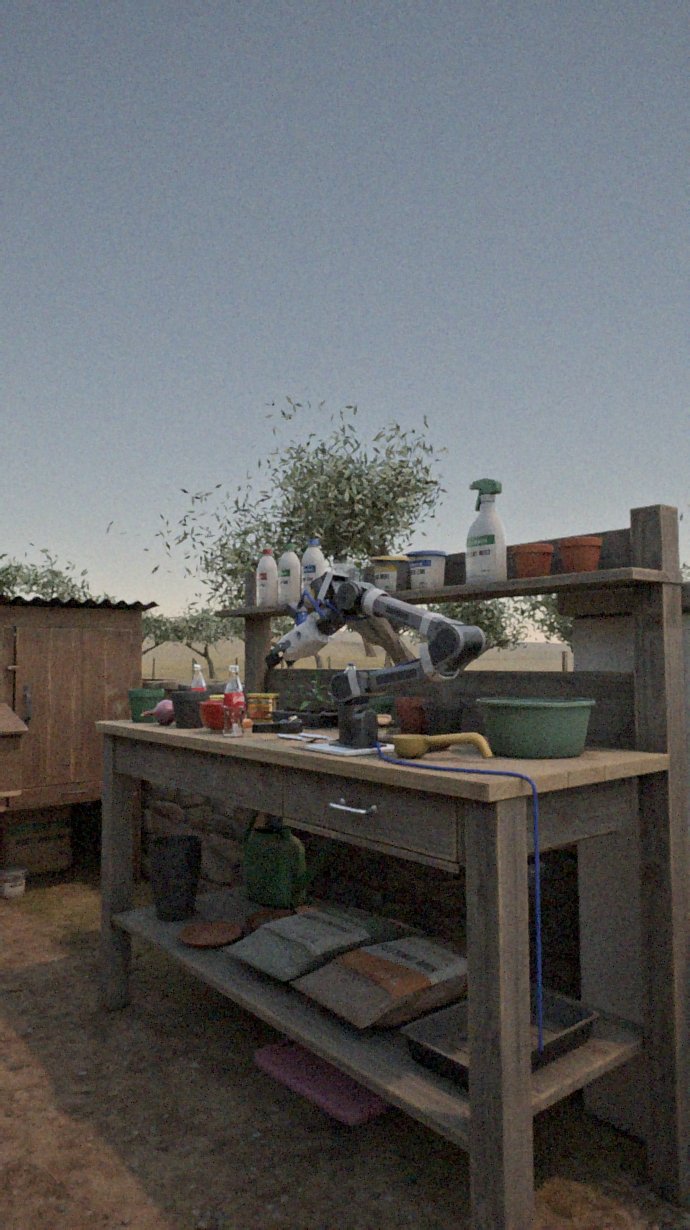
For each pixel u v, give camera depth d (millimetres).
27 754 3392
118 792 2403
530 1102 1234
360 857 2519
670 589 1583
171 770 2103
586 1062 1483
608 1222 1460
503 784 1224
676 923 1535
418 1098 1365
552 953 1961
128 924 2276
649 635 1586
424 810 1358
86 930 3056
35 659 3433
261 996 1782
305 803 1629
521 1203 1209
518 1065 1221
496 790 1213
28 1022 2281
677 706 1578
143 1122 1787
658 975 1548
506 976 1213
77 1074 1991
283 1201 1524
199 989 2505
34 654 3431
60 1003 2407
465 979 1706
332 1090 1859
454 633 1412
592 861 1807
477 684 2003
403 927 2038
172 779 2097
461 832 1290
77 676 3545
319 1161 1645
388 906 2408
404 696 2212
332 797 1559
